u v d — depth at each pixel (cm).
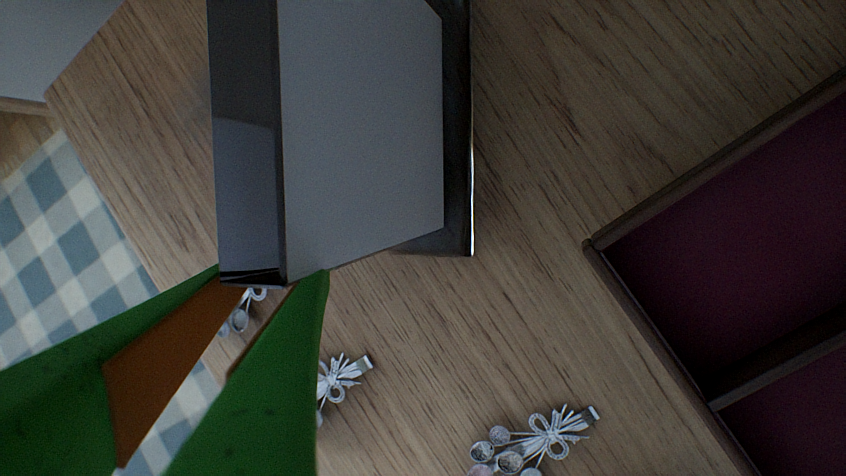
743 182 21.1
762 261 21.2
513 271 28.9
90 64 36.0
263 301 33.9
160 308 11.1
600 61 26.5
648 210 20.2
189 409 144.9
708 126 25.4
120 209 36.5
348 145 16.2
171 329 11.0
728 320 21.8
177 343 11.3
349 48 16.2
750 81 24.7
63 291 154.4
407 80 21.6
